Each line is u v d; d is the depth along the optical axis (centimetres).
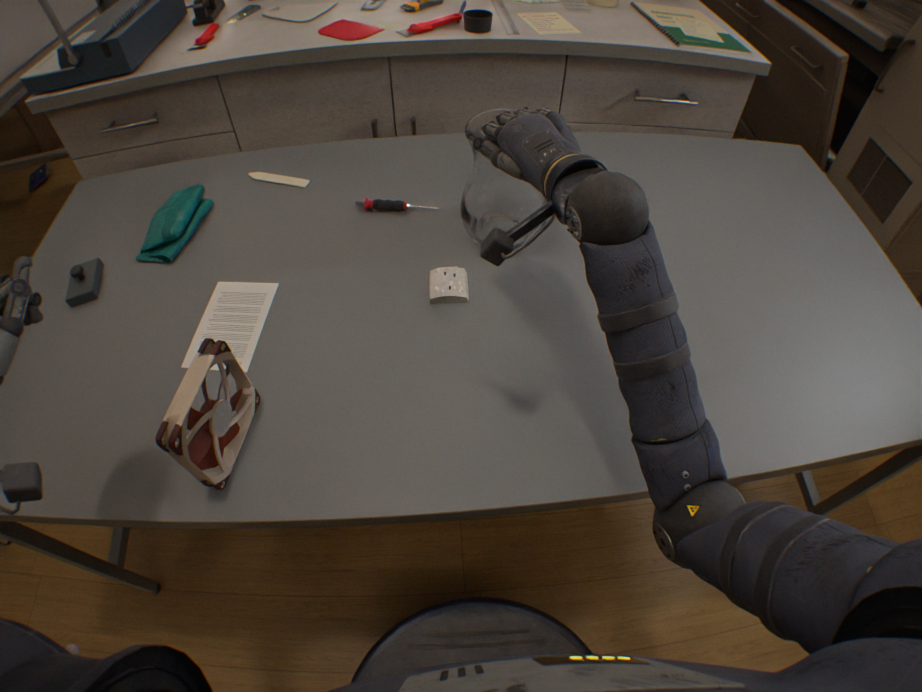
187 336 72.0
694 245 84.2
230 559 121.4
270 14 108.8
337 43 96.2
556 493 59.1
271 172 95.6
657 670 17.2
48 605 109.1
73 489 57.2
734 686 13.4
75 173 226.4
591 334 72.7
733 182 96.0
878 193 118.8
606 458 61.6
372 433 63.5
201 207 86.8
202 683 17.4
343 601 116.7
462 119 116.5
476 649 88.7
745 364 69.8
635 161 98.5
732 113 115.3
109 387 66.6
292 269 79.9
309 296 76.5
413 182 92.9
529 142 49.9
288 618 113.6
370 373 68.6
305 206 89.1
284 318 74.0
